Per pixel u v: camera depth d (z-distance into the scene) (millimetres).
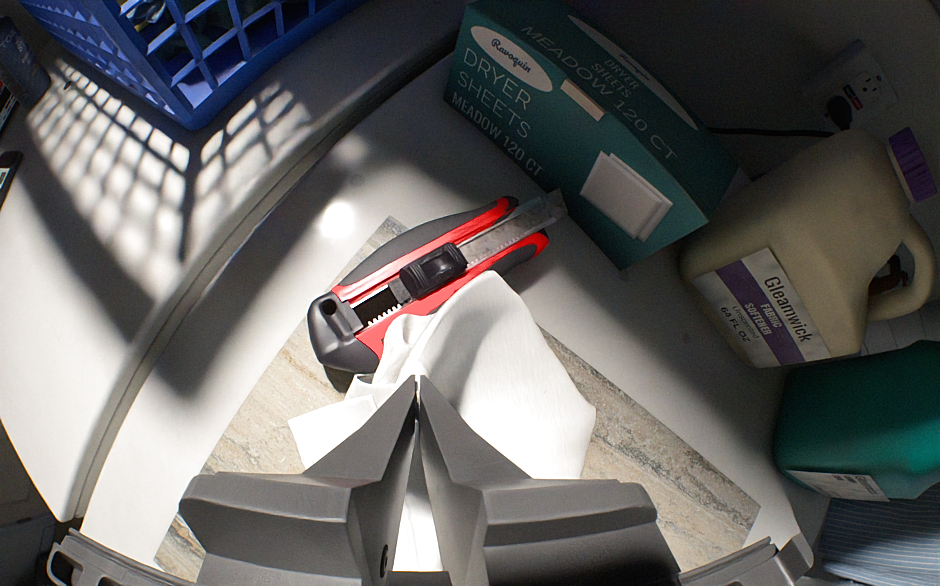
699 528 233
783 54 239
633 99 177
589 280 254
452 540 72
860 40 138
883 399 156
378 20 270
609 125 176
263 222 217
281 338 207
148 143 206
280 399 197
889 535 197
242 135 224
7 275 149
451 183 248
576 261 255
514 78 197
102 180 192
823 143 142
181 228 203
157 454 173
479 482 65
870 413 165
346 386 207
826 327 176
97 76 200
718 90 346
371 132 244
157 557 153
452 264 203
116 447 165
